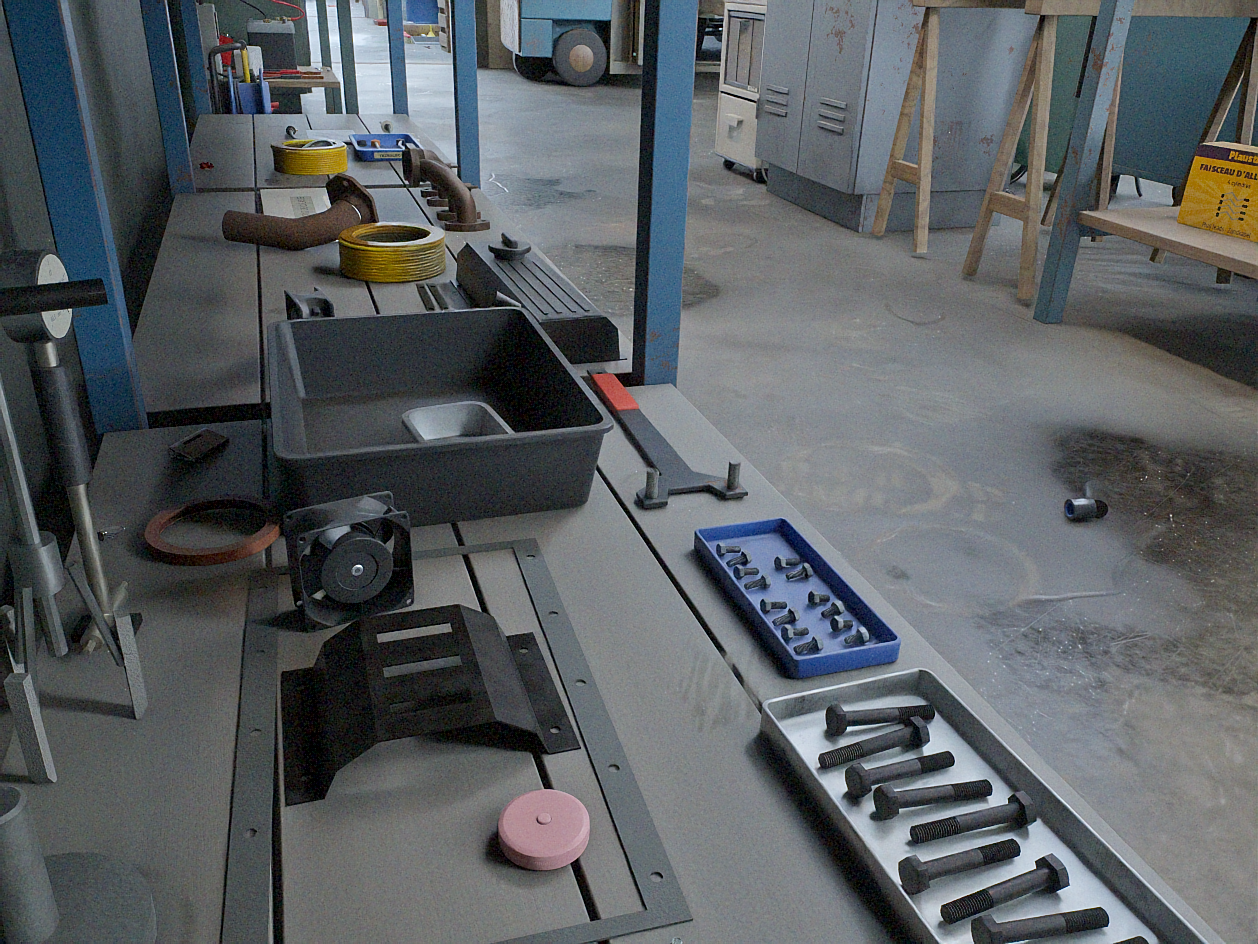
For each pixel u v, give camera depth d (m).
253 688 0.683
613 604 0.788
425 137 2.855
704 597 0.801
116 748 0.630
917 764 0.618
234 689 0.684
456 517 0.890
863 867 0.554
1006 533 1.282
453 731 0.652
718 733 0.658
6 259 0.610
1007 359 1.873
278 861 0.782
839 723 0.646
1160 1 2.073
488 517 0.904
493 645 0.694
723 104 3.510
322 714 0.650
